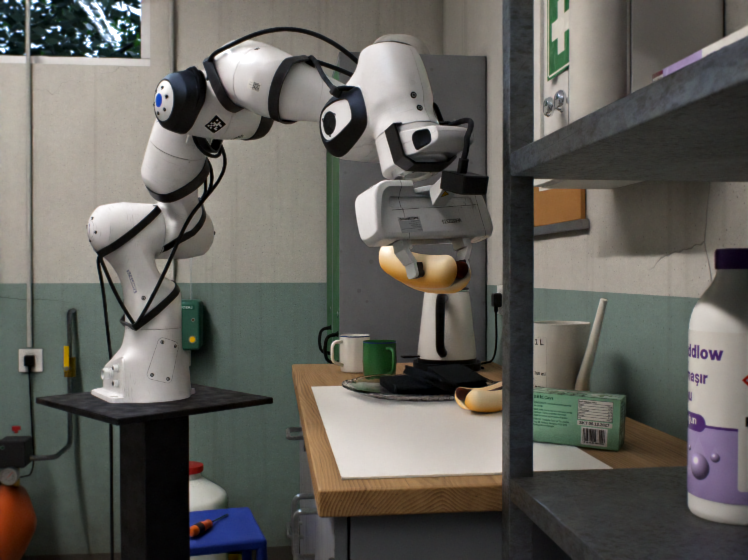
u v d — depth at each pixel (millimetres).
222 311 3052
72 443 2994
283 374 3083
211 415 3053
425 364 2108
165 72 3014
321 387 1819
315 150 3084
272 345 3076
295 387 1949
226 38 3038
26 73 2929
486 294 2514
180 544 1626
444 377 1780
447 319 2105
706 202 1235
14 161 2954
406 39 2698
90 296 2994
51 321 2978
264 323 3071
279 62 1257
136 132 3004
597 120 695
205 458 3052
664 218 1369
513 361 953
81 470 2999
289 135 3072
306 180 3082
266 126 1462
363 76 1081
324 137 1131
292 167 3075
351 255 2455
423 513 995
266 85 1255
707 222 1232
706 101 530
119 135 2997
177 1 3015
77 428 2995
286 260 3078
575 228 1725
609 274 1594
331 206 2774
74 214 2982
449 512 999
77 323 2989
